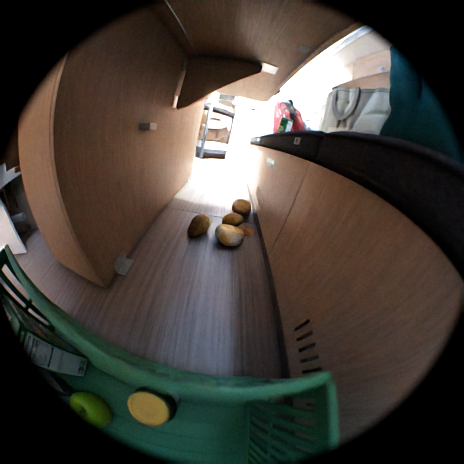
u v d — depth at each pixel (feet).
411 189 0.218
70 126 0.264
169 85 0.945
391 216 0.331
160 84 0.805
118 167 0.817
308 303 0.739
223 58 0.906
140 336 0.687
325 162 0.736
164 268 1.239
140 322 0.771
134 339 0.650
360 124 0.933
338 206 0.660
